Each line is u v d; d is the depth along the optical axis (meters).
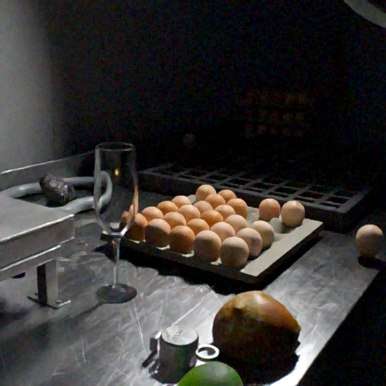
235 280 0.811
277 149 1.653
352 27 3.243
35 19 1.263
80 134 1.463
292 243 0.895
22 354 0.607
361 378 1.621
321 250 0.940
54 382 0.560
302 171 1.383
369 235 0.885
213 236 0.821
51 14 1.301
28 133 1.308
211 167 1.392
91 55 1.443
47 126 1.356
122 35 1.535
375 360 1.716
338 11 3.088
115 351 0.618
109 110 1.547
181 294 0.761
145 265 0.855
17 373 0.572
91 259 0.871
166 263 0.865
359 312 0.781
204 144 1.860
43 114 1.337
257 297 0.623
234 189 1.161
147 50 1.646
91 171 1.406
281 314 0.609
